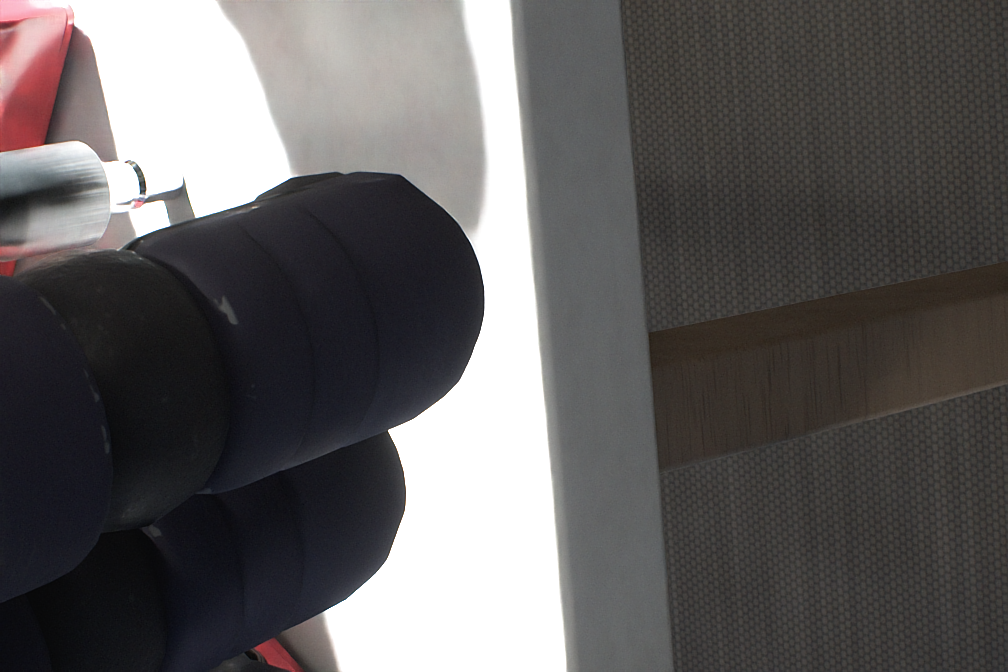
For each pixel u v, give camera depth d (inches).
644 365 23.52
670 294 60.30
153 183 25.30
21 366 4.69
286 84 24.21
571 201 22.63
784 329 33.08
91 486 4.80
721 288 59.13
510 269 22.57
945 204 54.10
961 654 56.25
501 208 22.50
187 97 25.32
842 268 56.47
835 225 56.36
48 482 4.71
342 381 5.28
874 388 33.70
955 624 56.20
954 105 53.38
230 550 5.80
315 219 5.38
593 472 23.11
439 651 24.29
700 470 60.76
